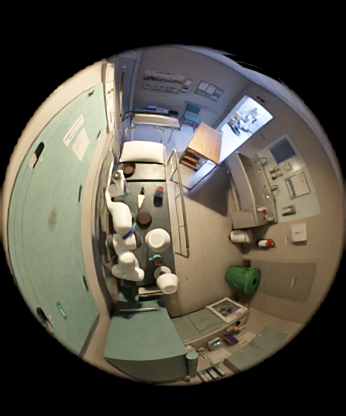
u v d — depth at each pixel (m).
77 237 0.464
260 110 2.913
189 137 2.629
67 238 0.361
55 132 0.146
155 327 0.490
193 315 1.533
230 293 2.070
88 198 0.707
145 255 1.071
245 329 0.944
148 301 0.891
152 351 0.236
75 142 0.336
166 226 1.197
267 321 0.819
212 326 1.086
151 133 2.284
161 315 0.654
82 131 0.359
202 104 1.934
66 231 0.360
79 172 0.472
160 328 0.481
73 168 0.395
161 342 0.329
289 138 0.769
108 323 0.468
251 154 1.840
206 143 1.352
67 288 0.240
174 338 0.370
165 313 0.684
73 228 0.432
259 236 1.895
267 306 1.168
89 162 0.584
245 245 2.288
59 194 0.304
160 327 0.493
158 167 1.308
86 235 0.644
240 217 1.841
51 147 0.166
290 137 0.736
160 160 1.276
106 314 0.529
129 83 0.767
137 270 0.702
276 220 1.426
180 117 2.506
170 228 1.208
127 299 0.890
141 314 0.651
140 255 1.056
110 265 1.097
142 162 1.259
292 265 0.970
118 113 1.037
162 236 0.798
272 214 1.515
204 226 2.174
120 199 1.102
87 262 0.578
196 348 0.735
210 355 0.549
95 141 0.589
